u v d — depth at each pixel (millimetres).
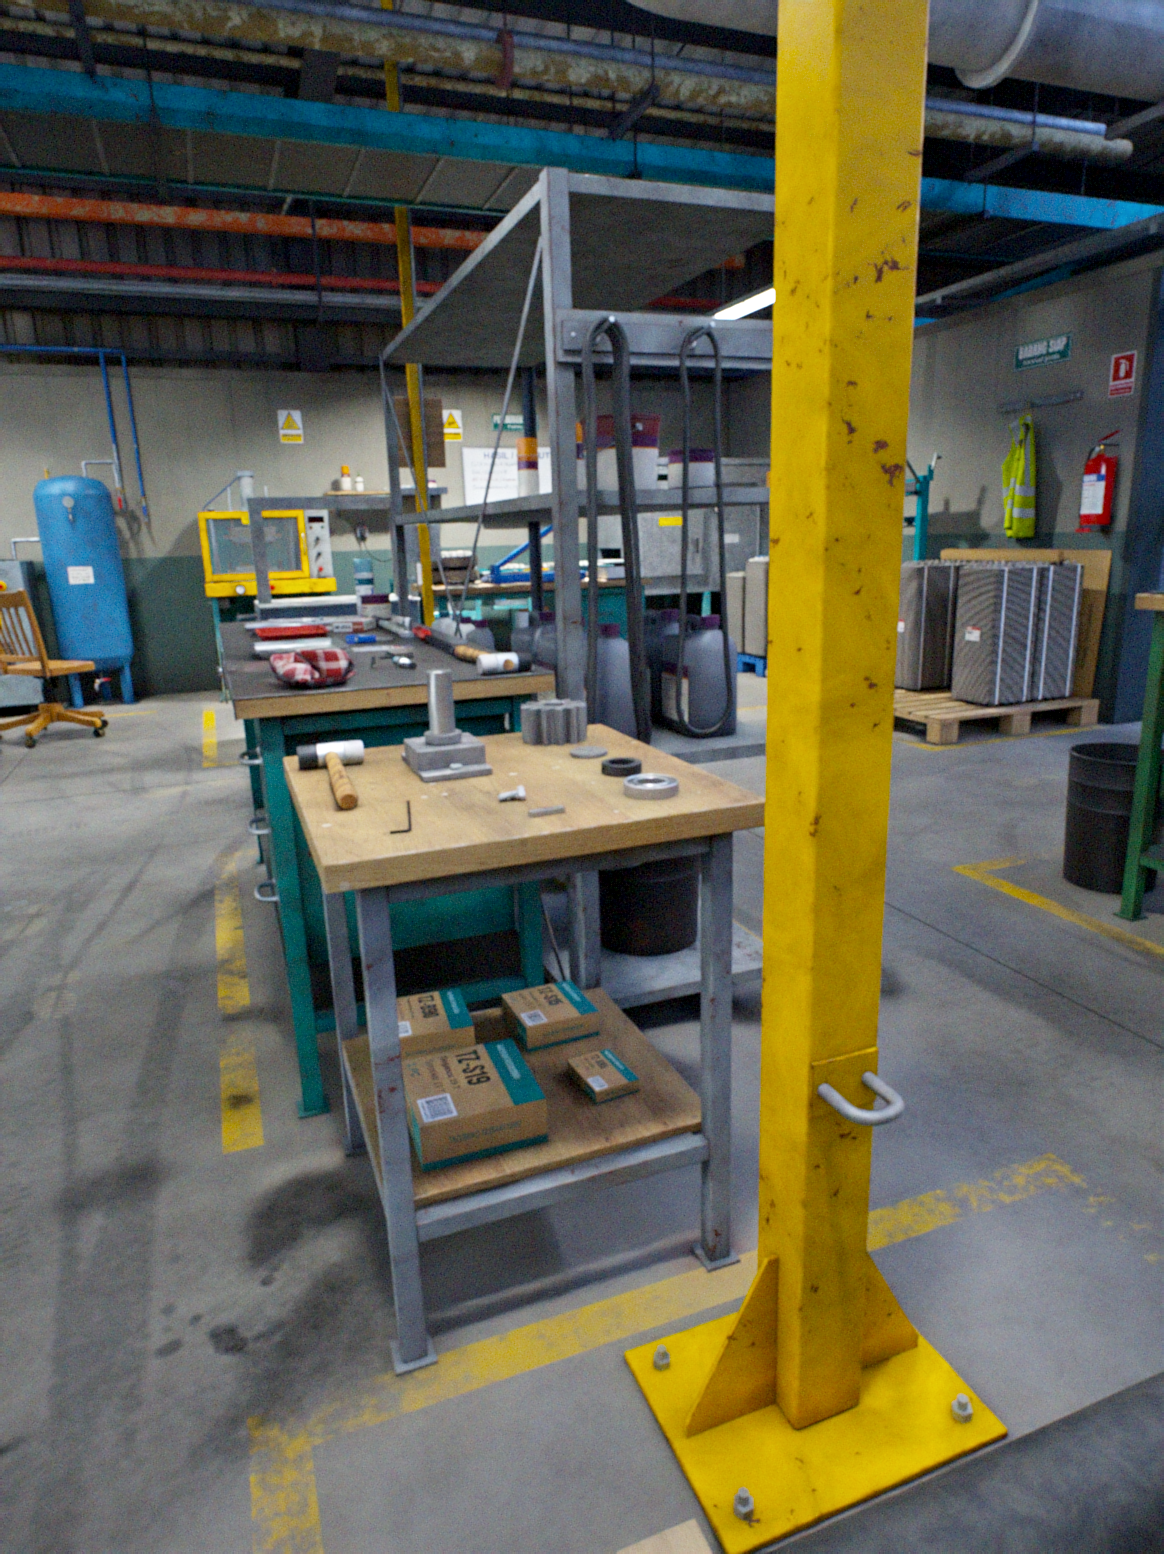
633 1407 1263
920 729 5369
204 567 7433
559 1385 1299
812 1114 1090
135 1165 1790
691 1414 1201
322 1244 1574
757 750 2113
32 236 6785
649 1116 1493
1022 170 8608
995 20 3098
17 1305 1466
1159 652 2562
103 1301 1469
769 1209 1201
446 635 2594
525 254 2081
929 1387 1265
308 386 7419
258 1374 1331
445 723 1522
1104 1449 957
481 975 2063
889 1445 1187
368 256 7596
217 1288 1488
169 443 7160
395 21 3684
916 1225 1575
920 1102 1909
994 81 3272
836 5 827
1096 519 5110
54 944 2806
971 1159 1734
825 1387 1209
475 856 1172
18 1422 1269
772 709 1056
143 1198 1699
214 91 3711
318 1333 1397
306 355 7370
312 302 7229
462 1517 1128
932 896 2961
